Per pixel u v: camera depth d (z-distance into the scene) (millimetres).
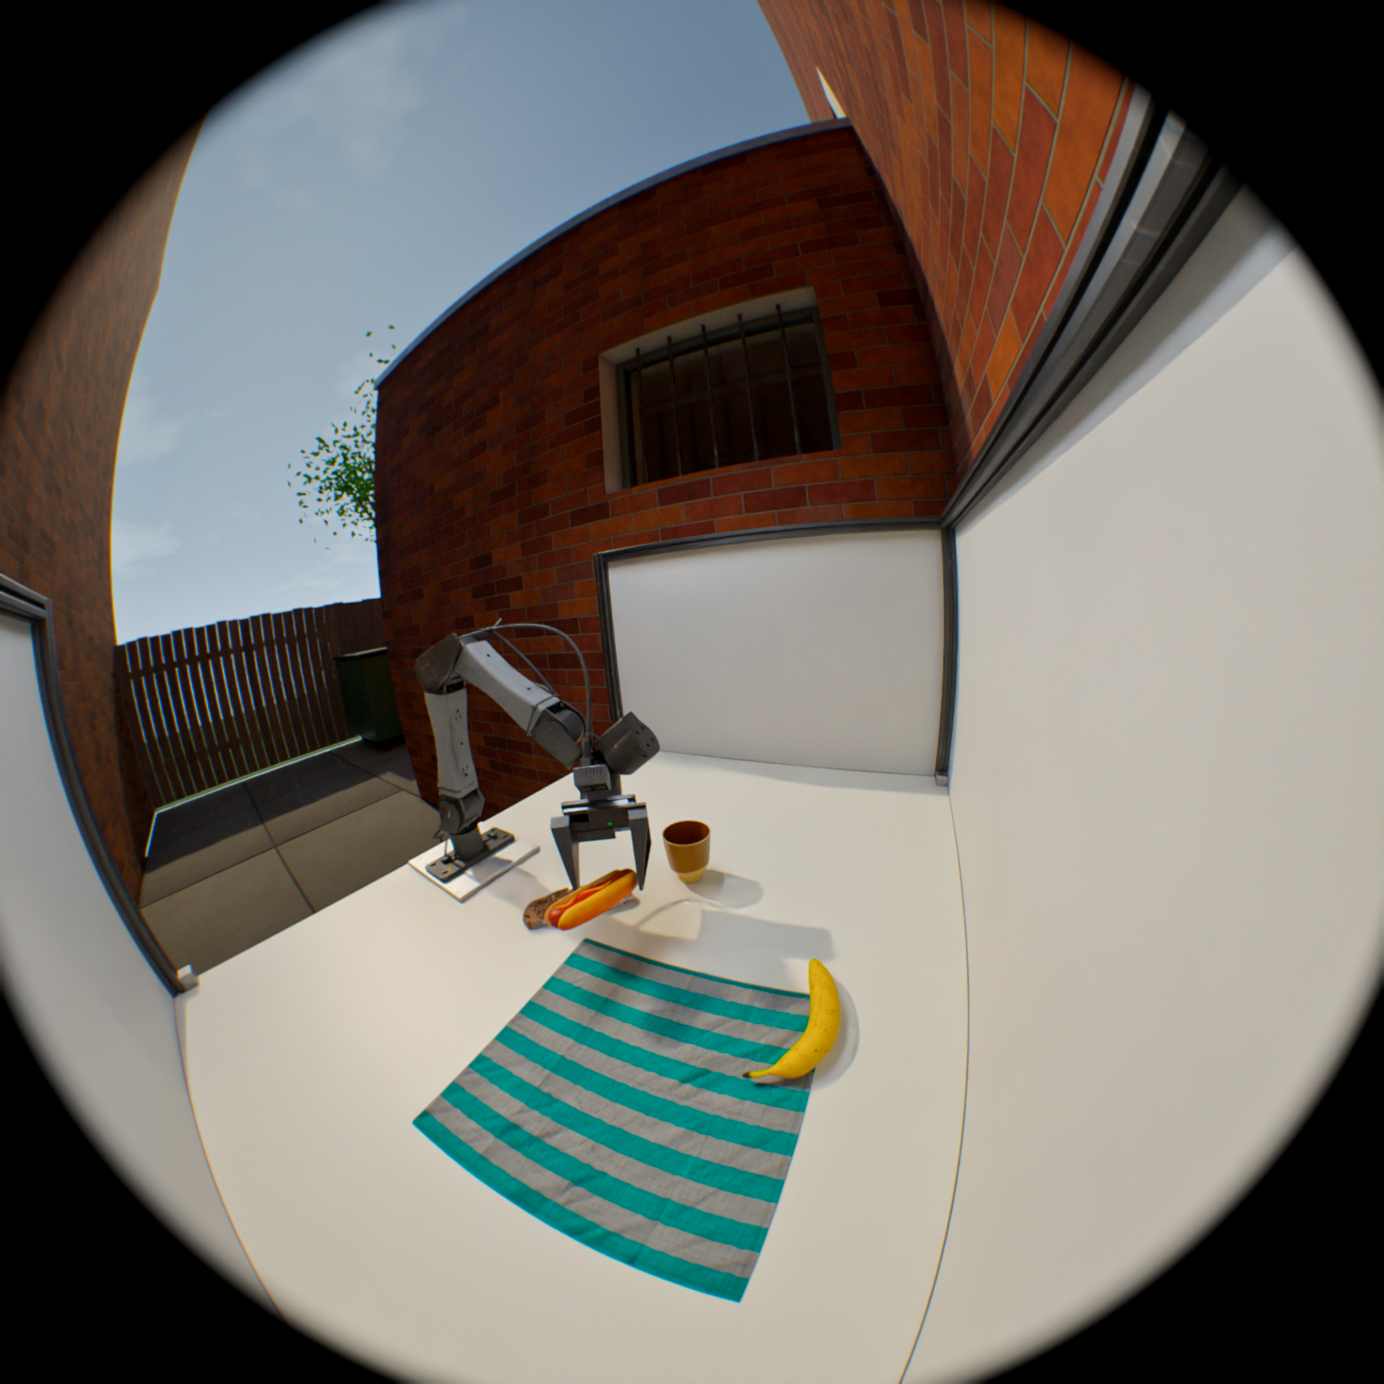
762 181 879
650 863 722
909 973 410
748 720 1134
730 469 1287
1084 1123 75
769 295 1057
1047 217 147
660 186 1030
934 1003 356
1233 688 71
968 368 612
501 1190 178
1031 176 124
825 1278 100
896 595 885
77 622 896
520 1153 220
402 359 1959
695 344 1334
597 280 1287
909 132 289
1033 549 303
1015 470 318
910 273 830
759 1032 368
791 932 523
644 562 1172
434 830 2413
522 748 2077
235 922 1216
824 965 454
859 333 977
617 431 1559
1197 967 60
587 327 1368
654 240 1134
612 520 1531
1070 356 122
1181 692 105
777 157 808
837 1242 130
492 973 458
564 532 1646
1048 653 283
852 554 910
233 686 3068
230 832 2057
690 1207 179
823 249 914
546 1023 385
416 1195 148
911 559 850
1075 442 180
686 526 1405
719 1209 176
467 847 701
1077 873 187
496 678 592
